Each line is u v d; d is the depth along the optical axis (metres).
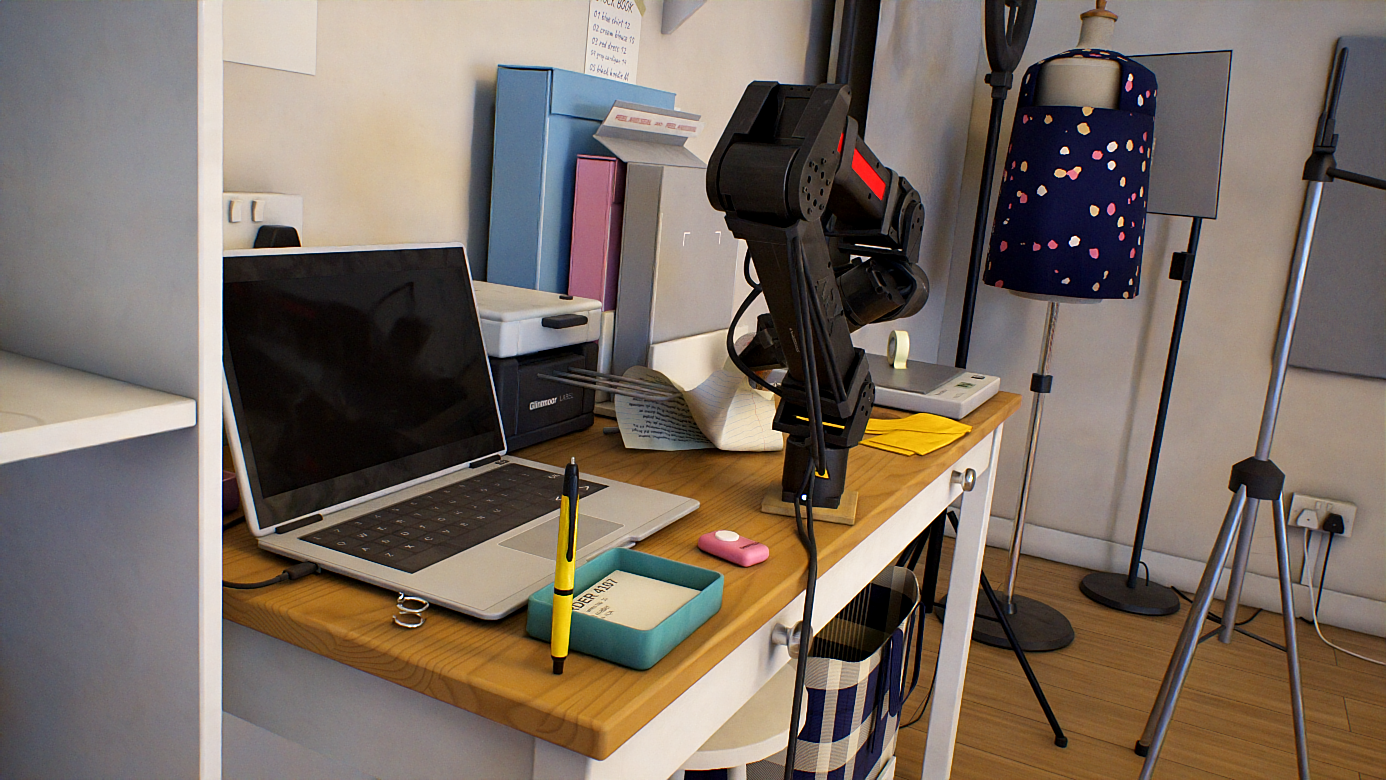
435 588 0.749
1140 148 2.326
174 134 0.595
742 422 1.210
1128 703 2.326
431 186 1.310
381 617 0.723
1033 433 2.592
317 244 1.164
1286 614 1.809
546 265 1.352
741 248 2.157
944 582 2.942
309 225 1.150
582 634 0.692
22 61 0.647
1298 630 2.828
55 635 0.714
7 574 0.730
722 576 0.776
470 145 1.362
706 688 0.806
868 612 1.874
